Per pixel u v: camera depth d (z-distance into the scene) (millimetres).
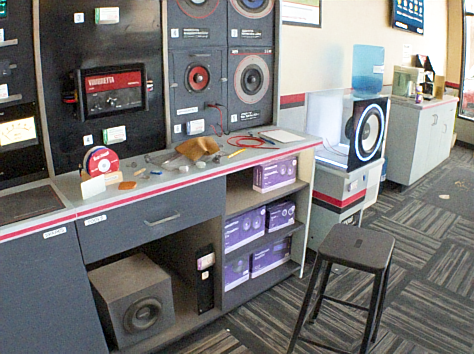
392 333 1654
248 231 1824
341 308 1881
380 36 3145
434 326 1647
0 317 979
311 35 2483
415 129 3043
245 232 1809
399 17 3179
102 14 1227
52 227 1042
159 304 1549
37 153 1239
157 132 1566
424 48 3983
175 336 1587
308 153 1887
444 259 2237
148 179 1278
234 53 1707
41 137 1236
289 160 1858
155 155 1540
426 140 3285
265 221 1944
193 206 1399
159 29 1417
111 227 1185
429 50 4122
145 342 1541
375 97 2018
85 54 1252
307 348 1620
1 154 1145
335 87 2854
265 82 1899
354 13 2765
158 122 1554
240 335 1722
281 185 1878
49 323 1113
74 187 1215
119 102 1350
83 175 1256
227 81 1734
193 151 1487
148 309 1536
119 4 1270
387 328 1694
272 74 1918
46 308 1093
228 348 1639
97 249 1172
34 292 1050
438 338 1555
